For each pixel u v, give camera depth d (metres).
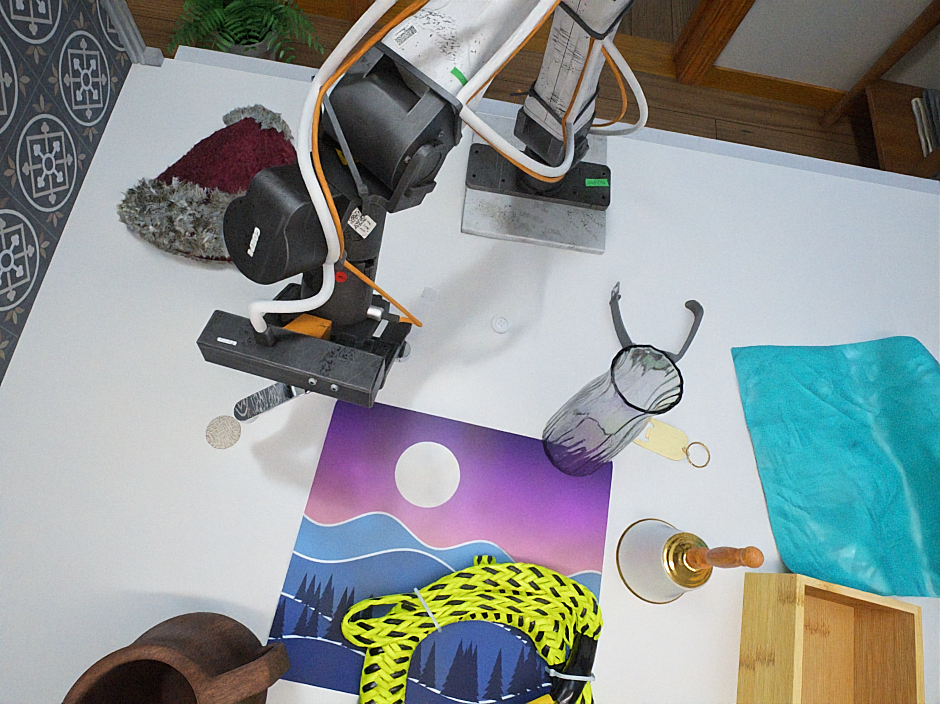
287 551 0.618
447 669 0.594
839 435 0.732
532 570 0.602
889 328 0.807
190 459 0.638
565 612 0.597
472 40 0.365
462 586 0.588
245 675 0.424
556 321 0.749
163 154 0.765
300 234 0.364
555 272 0.774
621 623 0.633
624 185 0.837
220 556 0.608
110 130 0.768
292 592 0.601
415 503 0.647
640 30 1.943
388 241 0.760
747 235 0.833
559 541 0.651
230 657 0.480
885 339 0.756
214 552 0.609
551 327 0.745
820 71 1.800
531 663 0.605
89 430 0.636
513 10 0.367
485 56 0.375
